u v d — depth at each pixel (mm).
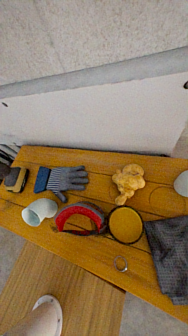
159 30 245
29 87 400
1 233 1563
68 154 577
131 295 966
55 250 417
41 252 555
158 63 256
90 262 371
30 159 644
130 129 384
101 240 387
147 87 259
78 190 484
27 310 483
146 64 267
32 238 460
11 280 546
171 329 846
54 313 438
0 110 491
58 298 467
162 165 425
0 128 640
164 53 263
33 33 307
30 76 414
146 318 898
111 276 342
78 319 426
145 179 423
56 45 314
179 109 283
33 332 357
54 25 282
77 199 470
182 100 263
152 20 236
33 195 541
